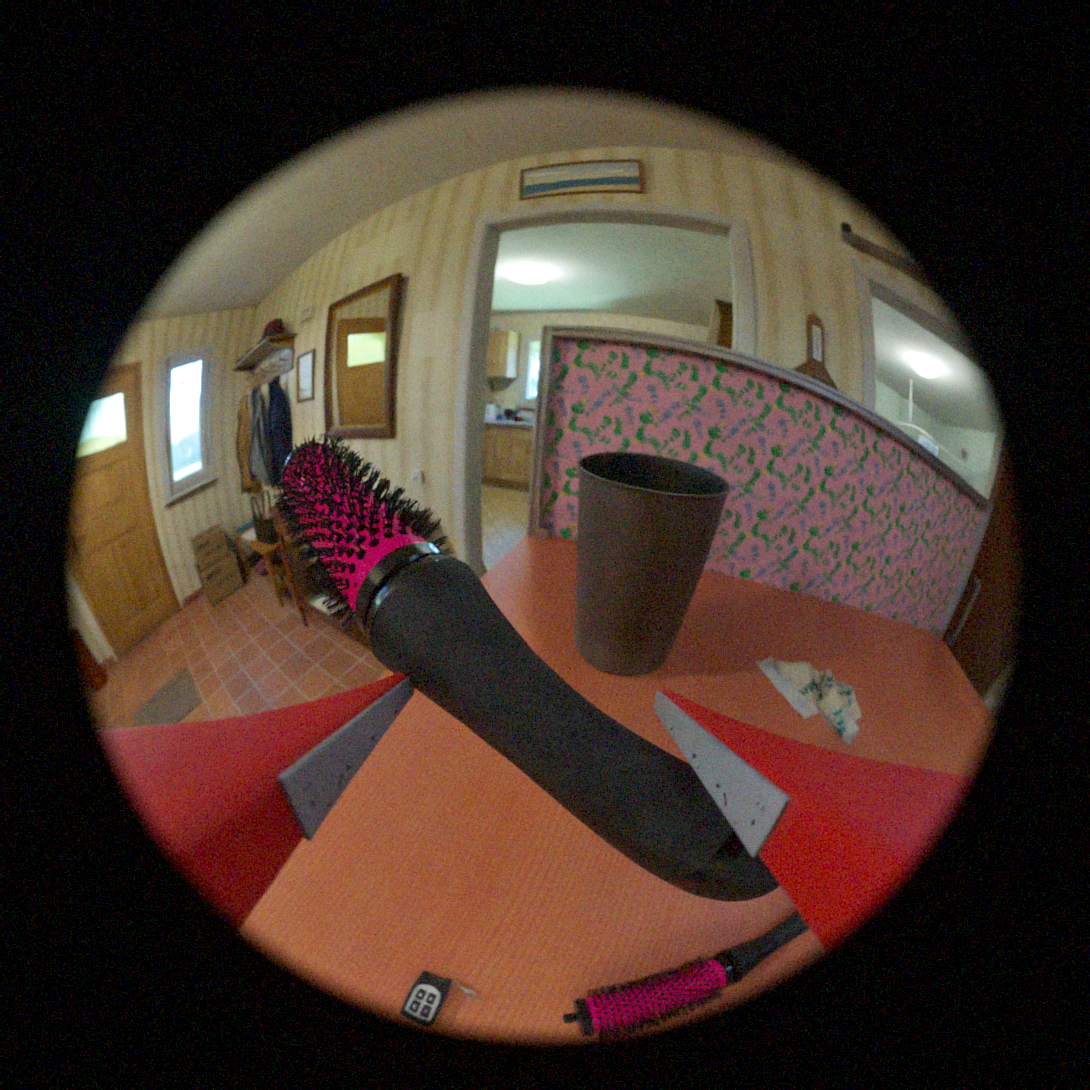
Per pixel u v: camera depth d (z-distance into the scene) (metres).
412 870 0.215
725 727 0.065
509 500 4.118
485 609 0.100
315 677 1.460
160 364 0.700
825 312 0.503
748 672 0.513
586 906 0.197
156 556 1.215
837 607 0.710
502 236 1.408
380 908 0.156
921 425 1.573
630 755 0.074
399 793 0.301
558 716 0.080
